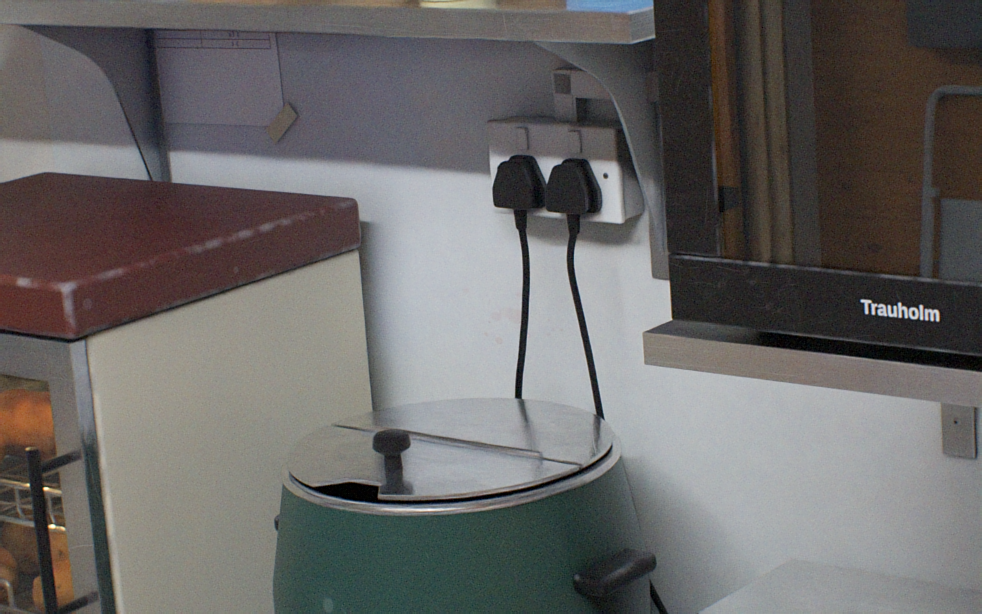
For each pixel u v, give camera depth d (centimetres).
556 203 222.6
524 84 230.0
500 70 231.4
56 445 218.5
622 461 217.1
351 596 206.3
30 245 229.5
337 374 241.1
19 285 216.1
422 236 242.2
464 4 203.8
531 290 235.2
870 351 167.4
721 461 225.7
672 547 231.6
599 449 212.1
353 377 242.9
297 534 211.1
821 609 204.5
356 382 243.3
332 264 239.1
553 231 231.9
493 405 227.8
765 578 212.5
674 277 172.4
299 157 250.2
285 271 234.5
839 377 167.5
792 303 166.8
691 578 231.0
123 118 265.1
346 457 215.5
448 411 227.0
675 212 171.1
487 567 203.8
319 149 248.2
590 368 225.0
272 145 252.2
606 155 220.8
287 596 212.8
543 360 236.2
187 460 226.3
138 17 225.3
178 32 256.8
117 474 219.7
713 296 170.7
